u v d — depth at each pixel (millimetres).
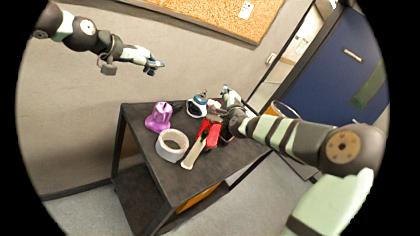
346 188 138
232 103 523
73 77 531
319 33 1831
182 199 461
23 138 530
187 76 865
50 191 816
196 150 504
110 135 828
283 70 5517
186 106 845
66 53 468
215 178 568
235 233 1203
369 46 1419
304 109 2015
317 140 205
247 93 1447
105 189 1083
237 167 653
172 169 527
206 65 893
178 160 565
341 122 1718
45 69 455
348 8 1538
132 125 602
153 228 555
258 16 838
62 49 453
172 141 621
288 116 1837
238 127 422
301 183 2013
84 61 520
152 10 541
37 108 511
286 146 249
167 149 527
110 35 340
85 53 506
